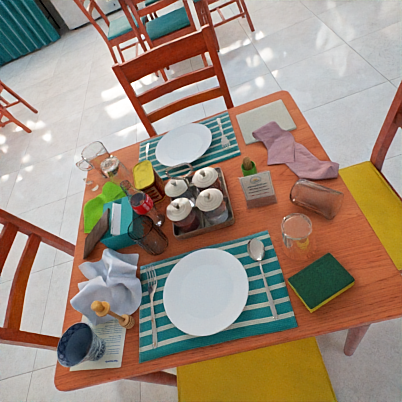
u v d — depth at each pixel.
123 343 0.632
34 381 1.452
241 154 0.851
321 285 0.544
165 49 1.126
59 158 2.592
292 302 0.573
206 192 0.673
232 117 0.963
